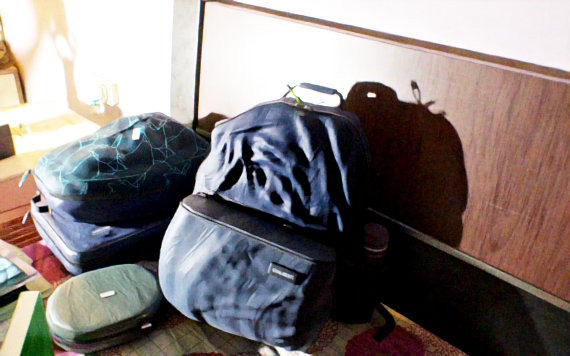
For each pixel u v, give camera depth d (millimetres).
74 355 792
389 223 895
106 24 1534
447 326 883
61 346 790
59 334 773
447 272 845
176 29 1167
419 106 797
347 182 760
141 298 843
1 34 2168
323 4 940
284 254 750
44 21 1847
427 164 812
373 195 905
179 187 1031
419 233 856
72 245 926
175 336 848
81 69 1762
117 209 964
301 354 835
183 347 827
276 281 746
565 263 701
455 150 772
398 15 839
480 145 743
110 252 950
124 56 1522
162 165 994
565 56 685
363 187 775
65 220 999
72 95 1891
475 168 757
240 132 800
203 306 781
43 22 1856
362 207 928
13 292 880
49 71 1970
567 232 689
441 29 795
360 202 799
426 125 796
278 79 995
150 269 925
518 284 756
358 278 840
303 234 807
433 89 773
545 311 743
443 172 796
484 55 761
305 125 756
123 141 996
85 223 991
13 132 1442
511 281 763
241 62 1057
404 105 815
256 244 758
